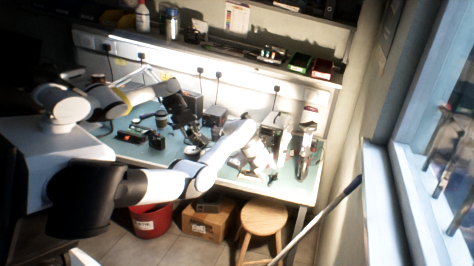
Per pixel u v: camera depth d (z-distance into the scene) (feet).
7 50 5.499
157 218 5.560
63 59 5.817
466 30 2.509
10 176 1.612
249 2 4.186
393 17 3.610
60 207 1.662
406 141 2.839
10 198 1.655
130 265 5.215
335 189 5.640
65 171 1.835
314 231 6.938
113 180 1.813
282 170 4.645
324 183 6.689
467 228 8.380
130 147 4.291
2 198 1.627
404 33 2.728
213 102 5.839
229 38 5.357
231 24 5.237
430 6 2.447
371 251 1.745
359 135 4.105
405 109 2.710
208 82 5.652
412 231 1.829
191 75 5.614
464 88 2.381
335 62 5.398
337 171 6.179
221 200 6.043
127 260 5.284
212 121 5.245
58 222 1.635
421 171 2.773
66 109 1.952
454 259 1.845
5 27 5.611
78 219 1.660
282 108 5.775
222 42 5.224
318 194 6.849
